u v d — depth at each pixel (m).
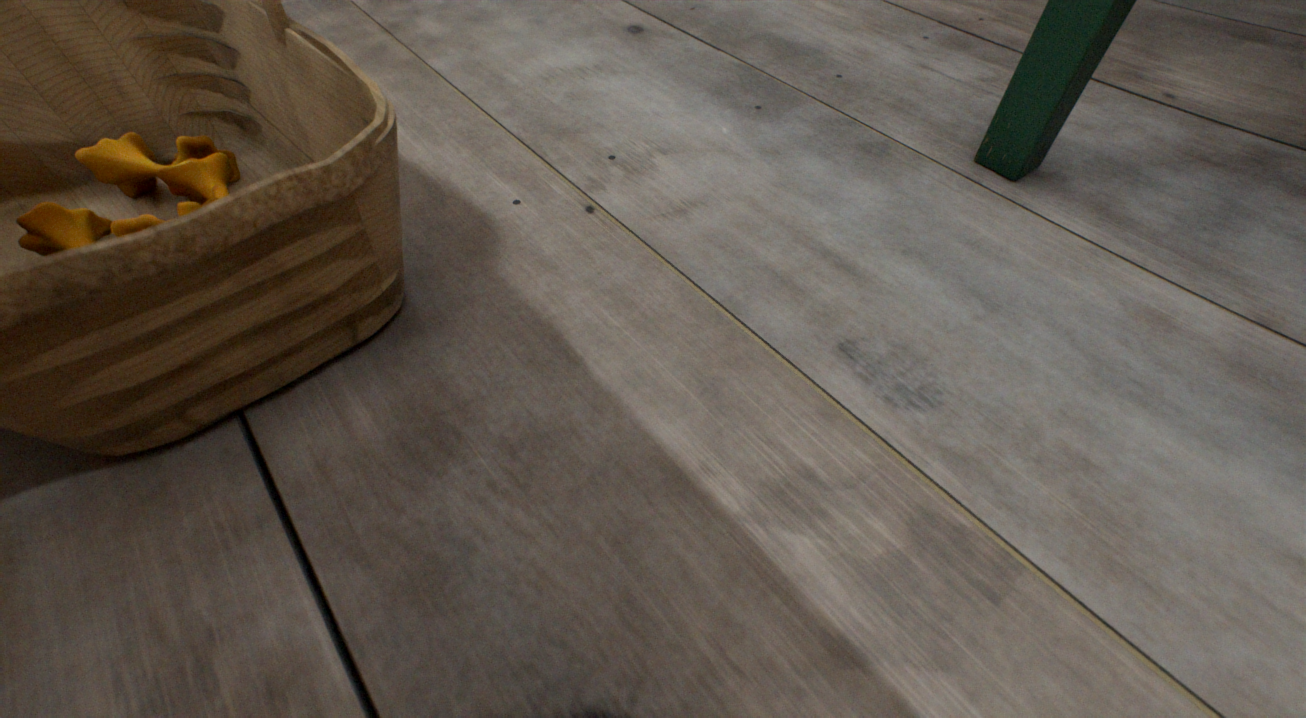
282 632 0.271
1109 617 0.284
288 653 0.265
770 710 0.256
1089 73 0.467
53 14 0.434
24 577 0.285
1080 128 0.584
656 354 0.384
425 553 0.296
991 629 0.279
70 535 0.298
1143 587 0.293
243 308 0.297
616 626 0.276
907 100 0.613
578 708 0.254
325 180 0.278
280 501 0.324
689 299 0.417
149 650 0.265
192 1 0.454
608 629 0.275
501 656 0.267
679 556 0.299
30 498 0.310
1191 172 0.536
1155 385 0.376
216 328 0.293
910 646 0.274
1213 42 0.714
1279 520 0.319
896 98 0.615
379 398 0.356
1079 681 0.266
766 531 0.308
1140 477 0.333
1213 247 0.467
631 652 0.269
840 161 0.535
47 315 0.240
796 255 0.449
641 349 0.386
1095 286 0.435
